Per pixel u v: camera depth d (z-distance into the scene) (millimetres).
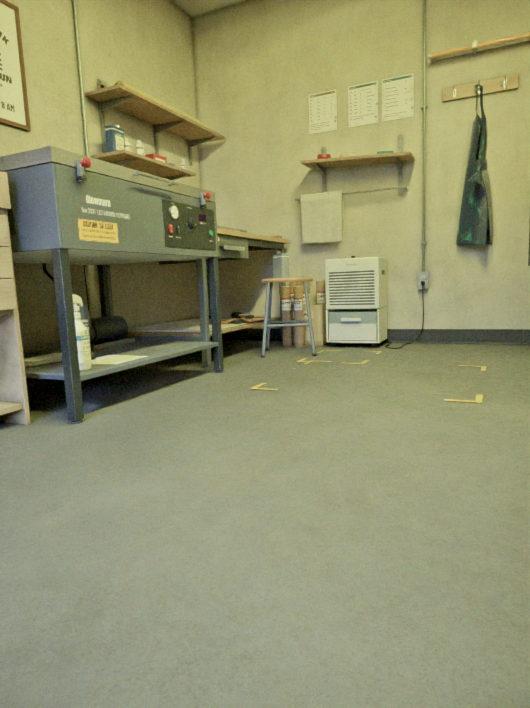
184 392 2226
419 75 3320
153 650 653
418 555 850
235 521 998
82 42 2933
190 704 566
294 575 807
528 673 591
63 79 2813
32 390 2408
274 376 2520
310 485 1159
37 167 1670
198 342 2671
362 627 680
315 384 2286
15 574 841
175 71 3772
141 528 985
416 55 3310
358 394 2054
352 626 683
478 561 825
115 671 619
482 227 3172
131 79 3328
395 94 3397
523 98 3092
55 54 2759
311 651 640
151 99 3201
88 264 2835
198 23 3933
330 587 771
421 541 895
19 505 1113
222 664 624
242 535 942
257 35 3746
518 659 613
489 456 1298
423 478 1174
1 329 1769
